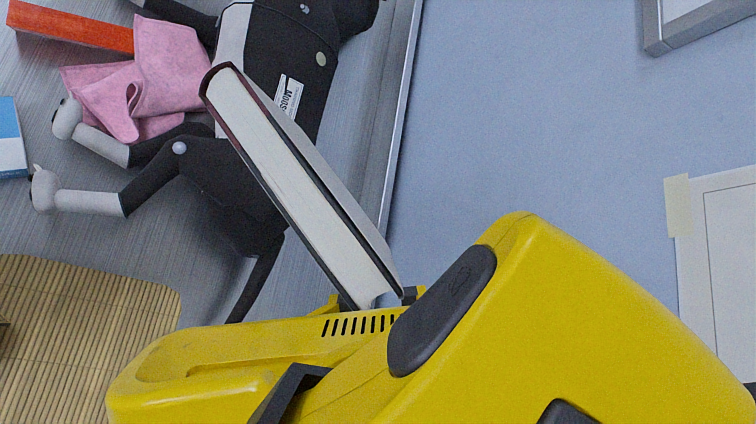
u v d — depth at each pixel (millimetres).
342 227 235
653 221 366
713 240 323
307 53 580
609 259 387
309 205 235
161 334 535
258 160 234
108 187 539
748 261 302
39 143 511
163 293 545
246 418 143
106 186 538
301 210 235
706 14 361
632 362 86
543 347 83
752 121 329
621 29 452
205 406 143
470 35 681
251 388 142
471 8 703
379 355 99
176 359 183
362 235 244
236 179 510
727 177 329
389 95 754
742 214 314
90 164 534
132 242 541
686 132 366
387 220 662
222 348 189
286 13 574
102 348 501
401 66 750
